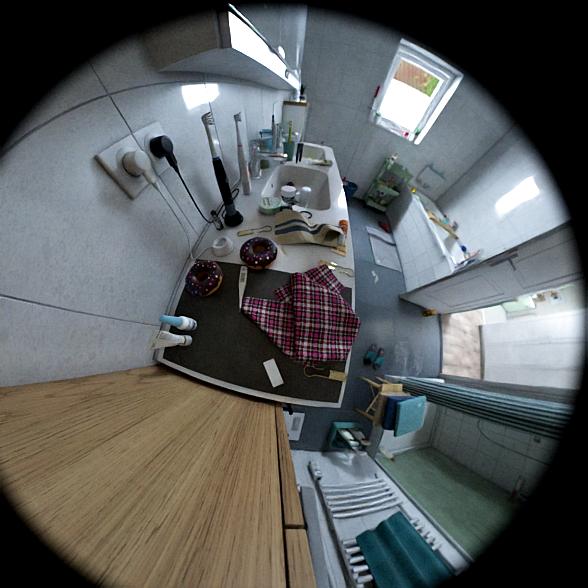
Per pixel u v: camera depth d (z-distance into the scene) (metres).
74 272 0.079
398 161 0.802
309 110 0.619
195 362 0.254
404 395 0.628
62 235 0.052
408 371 0.997
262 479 0.077
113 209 0.100
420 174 0.778
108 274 0.127
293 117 0.493
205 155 0.204
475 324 1.074
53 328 0.061
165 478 0.052
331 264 0.300
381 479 0.439
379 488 0.376
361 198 1.584
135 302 0.189
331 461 0.739
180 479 0.057
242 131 0.263
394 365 1.022
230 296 0.286
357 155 0.980
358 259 1.292
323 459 0.766
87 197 0.061
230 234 0.330
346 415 0.937
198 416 0.148
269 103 0.278
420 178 0.803
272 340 0.254
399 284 1.225
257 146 0.281
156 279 0.228
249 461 0.097
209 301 0.284
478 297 0.539
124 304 0.167
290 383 0.244
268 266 0.289
